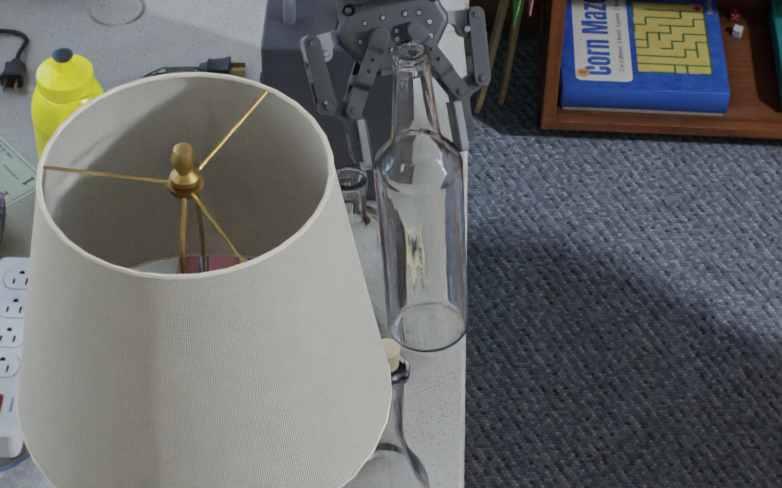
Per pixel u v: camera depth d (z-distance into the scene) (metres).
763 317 2.853
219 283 1.166
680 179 3.061
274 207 1.402
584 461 2.660
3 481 1.694
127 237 1.425
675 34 3.112
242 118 1.264
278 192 1.382
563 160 3.087
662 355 2.799
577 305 2.866
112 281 1.169
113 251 1.429
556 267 2.921
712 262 2.932
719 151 3.108
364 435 1.323
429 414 1.765
